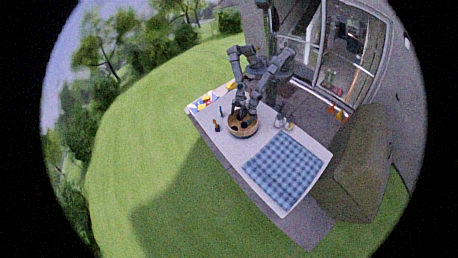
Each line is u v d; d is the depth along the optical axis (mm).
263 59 1264
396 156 596
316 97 2077
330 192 636
